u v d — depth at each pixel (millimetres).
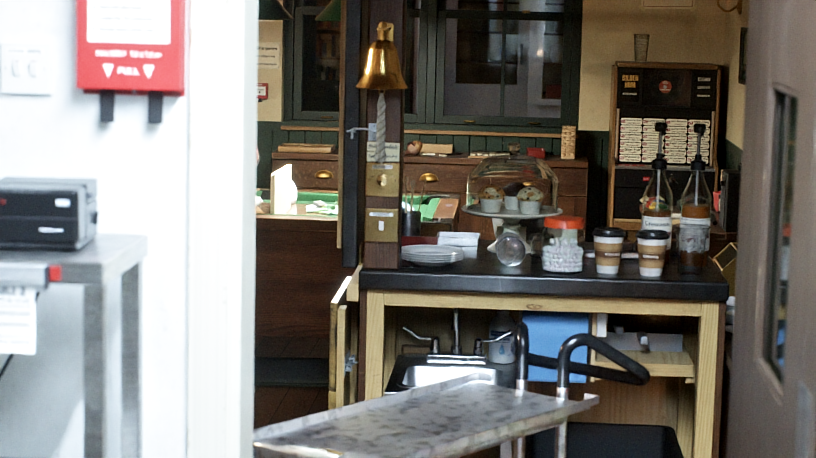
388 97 4292
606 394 4890
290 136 9880
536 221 8014
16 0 2819
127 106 2831
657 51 9672
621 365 3878
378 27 4265
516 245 4459
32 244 2572
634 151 9438
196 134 2814
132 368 2767
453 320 4608
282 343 8815
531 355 4123
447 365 4748
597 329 4452
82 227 2601
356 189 4321
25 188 2566
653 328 4855
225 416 2879
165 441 2904
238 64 2808
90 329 2515
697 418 4370
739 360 2808
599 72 9710
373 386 4417
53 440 2918
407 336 4907
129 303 2752
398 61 4184
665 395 4879
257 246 7443
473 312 4884
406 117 9921
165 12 2760
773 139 2572
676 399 4878
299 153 9525
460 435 3498
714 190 9318
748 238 2747
